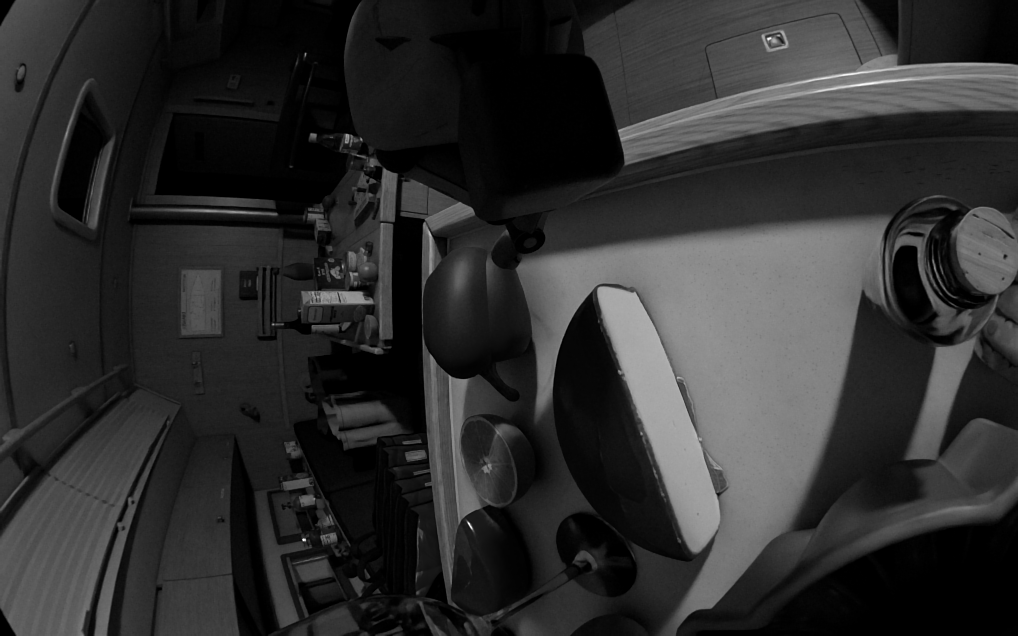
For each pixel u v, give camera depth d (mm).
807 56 681
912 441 89
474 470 263
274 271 1239
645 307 188
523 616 275
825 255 122
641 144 166
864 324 109
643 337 173
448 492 340
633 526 144
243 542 1026
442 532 338
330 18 1861
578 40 93
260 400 1872
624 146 174
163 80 1131
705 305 166
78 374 649
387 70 75
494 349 218
